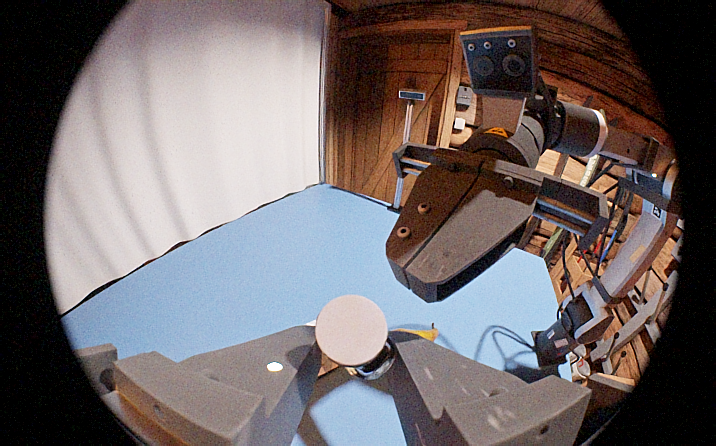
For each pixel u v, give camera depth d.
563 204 0.066
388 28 1.026
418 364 0.055
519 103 0.080
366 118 1.640
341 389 0.231
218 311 0.314
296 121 0.732
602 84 0.467
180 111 0.356
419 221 0.088
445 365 0.052
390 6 0.939
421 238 0.080
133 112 0.244
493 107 0.094
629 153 0.083
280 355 0.053
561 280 1.061
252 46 0.440
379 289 0.426
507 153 0.091
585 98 0.585
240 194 0.631
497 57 0.067
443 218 0.084
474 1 0.668
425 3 0.827
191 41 0.280
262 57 0.488
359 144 1.799
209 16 0.271
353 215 0.723
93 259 0.214
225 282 0.385
